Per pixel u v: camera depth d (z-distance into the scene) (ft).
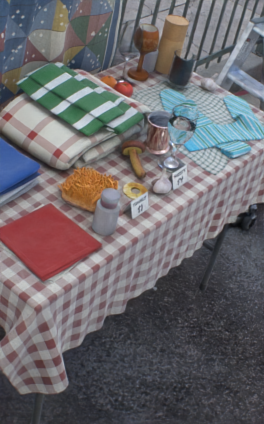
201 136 7.297
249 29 9.816
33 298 5.205
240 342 8.562
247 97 13.295
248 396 7.942
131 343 8.212
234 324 8.774
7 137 6.578
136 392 7.687
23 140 6.469
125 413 7.442
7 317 5.435
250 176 7.492
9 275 5.328
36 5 6.906
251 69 13.377
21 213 5.886
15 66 7.209
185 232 6.764
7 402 7.229
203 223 7.040
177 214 6.373
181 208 6.383
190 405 7.693
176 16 8.003
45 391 5.627
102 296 5.943
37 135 6.446
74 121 6.458
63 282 5.393
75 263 5.570
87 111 6.504
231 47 12.692
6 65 7.095
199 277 9.295
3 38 6.608
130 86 7.494
